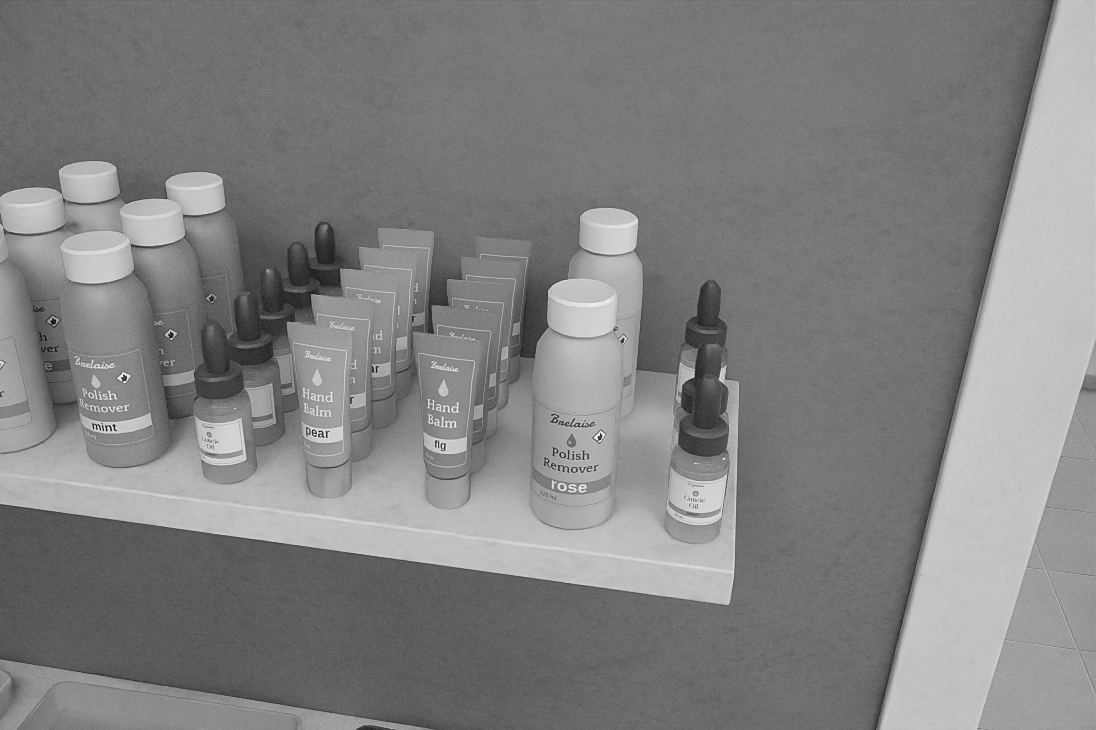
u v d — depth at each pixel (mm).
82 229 652
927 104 608
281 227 716
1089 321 636
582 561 537
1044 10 576
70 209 653
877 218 643
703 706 843
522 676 862
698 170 649
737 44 612
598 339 507
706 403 512
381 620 861
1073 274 625
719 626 804
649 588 537
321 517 554
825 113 620
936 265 650
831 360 690
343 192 696
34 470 582
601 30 621
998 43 587
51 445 605
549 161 663
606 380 511
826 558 760
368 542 555
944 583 737
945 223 637
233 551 855
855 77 609
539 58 635
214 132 693
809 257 661
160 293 596
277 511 557
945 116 610
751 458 733
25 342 577
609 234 596
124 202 728
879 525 740
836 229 650
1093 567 2995
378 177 687
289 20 651
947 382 683
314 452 554
